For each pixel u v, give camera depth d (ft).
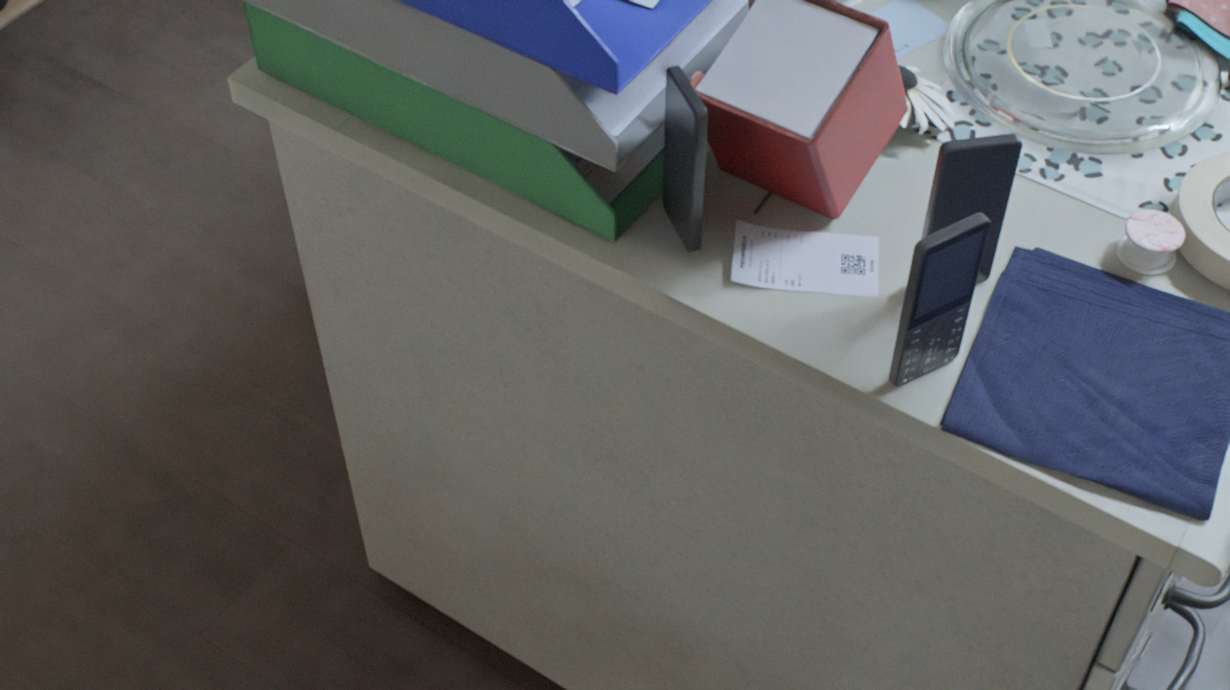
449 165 3.819
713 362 3.720
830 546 3.937
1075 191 3.747
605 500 4.454
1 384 6.518
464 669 5.651
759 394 3.696
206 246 7.030
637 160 3.780
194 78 7.781
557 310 3.965
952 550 3.651
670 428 4.015
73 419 6.397
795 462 3.790
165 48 7.933
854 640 4.161
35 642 5.731
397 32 3.590
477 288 4.119
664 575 4.538
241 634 5.748
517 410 4.414
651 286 3.557
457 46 3.497
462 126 3.678
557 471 4.508
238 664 5.668
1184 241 3.583
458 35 3.469
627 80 3.320
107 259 6.980
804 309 3.510
